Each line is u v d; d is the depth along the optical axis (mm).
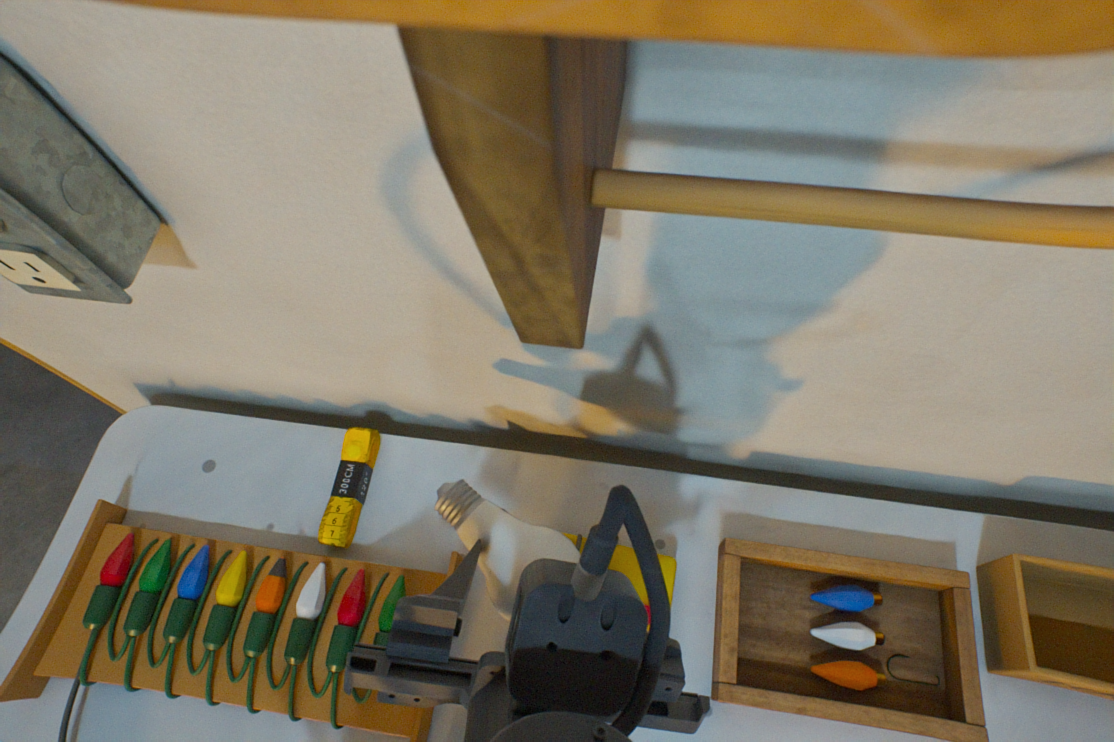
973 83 212
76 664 486
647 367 425
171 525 546
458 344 438
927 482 531
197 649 486
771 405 448
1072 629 474
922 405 415
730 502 529
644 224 299
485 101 89
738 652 477
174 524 546
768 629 482
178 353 530
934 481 527
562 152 103
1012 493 524
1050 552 500
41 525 1330
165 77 264
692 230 298
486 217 117
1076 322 315
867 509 521
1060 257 277
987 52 58
